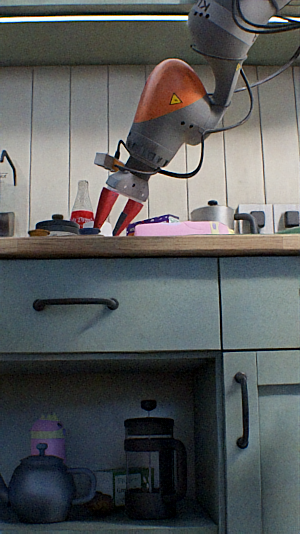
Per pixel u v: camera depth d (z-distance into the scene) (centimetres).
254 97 178.5
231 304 122.4
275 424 119.4
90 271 122.8
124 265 123.2
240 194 173.1
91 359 122.0
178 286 122.8
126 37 165.4
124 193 140.6
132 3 151.1
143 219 171.0
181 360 127.8
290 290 123.3
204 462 140.4
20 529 118.2
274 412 119.8
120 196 172.0
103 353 122.2
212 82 179.0
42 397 162.1
